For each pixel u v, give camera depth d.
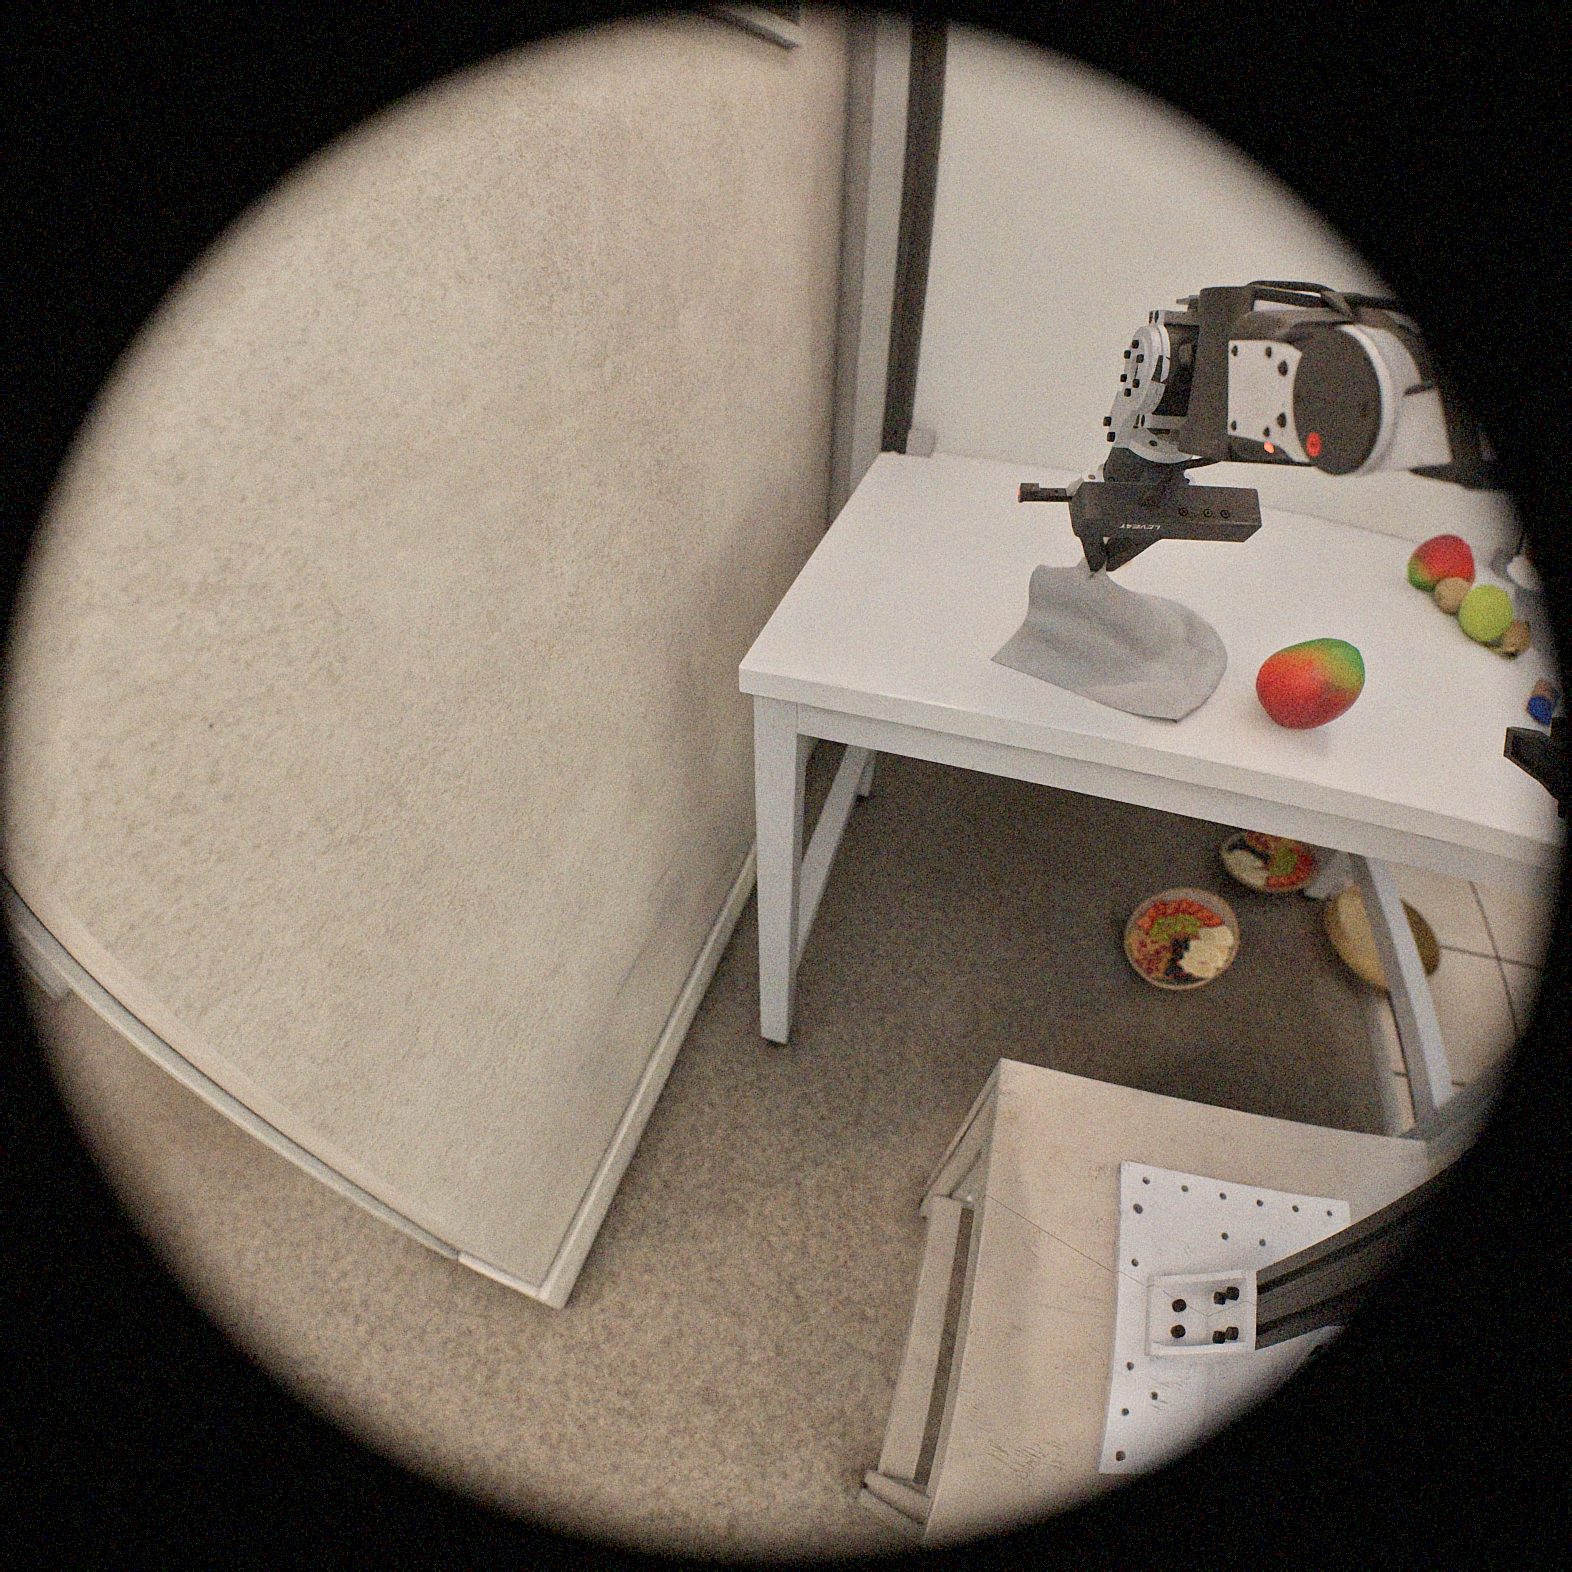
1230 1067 1.099
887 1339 0.831
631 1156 1.002
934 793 1.591
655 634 0.730
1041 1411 0.434
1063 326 0.897
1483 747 0.545
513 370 0.428
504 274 0.394
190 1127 0.987
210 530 0.269
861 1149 1.018
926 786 1.609
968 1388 0.449
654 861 0.873
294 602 0.321
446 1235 0.707
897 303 0.912
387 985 0.447
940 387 1.005
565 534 0.533
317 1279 0.847
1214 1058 1.113
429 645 0.421
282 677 0.324
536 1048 0.674
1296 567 0.802
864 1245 0.919
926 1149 1.018
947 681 0.600
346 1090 0.423
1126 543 0.552
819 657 0.626
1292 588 0.757
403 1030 0.471
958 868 1.426
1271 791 0.527
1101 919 1.332
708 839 1.073
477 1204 0.615
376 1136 0.459
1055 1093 0.618
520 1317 0.839
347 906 0.399
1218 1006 1.186
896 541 0.813
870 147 0.925
